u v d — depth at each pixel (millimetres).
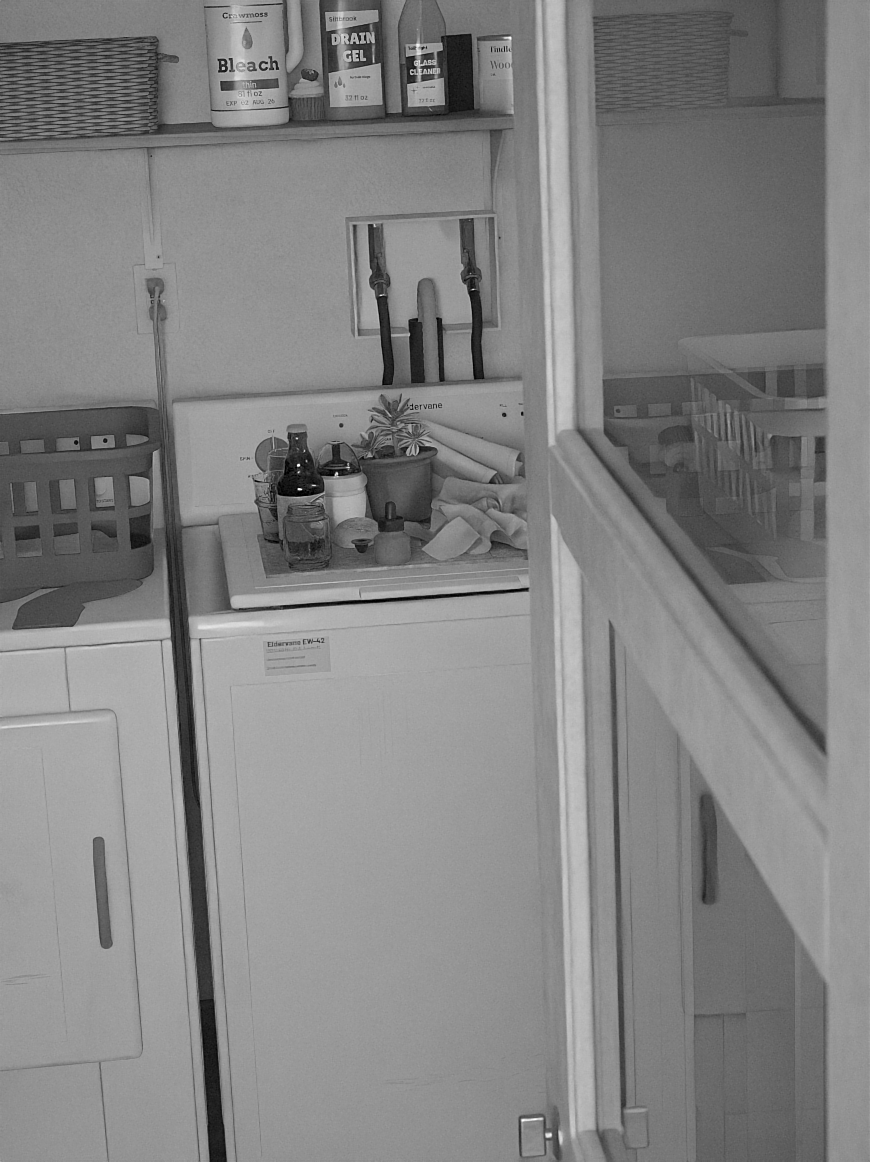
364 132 3641
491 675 3289
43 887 3250
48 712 3225
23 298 3877
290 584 3277
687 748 957
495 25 3863
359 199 3905
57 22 3778
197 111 3838
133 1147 3397
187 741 4095
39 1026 3299
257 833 3303
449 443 3631
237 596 3237
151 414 3582
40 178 3834
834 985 713
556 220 1276
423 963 3381
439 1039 3413
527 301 1372
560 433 1296
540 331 1320
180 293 3906
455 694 3289
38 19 3773
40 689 3216
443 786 3320
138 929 3317
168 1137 3400
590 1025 1394
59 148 3591
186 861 3303
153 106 3634
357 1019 3390
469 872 3356
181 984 3345
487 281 3959
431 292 3853
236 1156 3424
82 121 3610
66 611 3259
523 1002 3415
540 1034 3431
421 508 3575
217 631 3227
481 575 3286
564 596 1328
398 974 3381
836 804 696
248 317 3930
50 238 3859
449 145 3901
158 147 3845
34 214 3847
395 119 3709
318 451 3766
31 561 3374
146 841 3287
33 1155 3381
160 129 3712
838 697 685
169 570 3942
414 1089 3428
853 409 648
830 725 697
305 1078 3402
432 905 3361
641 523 1081
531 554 1432
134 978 3304
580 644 1336
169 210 3871
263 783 3286
